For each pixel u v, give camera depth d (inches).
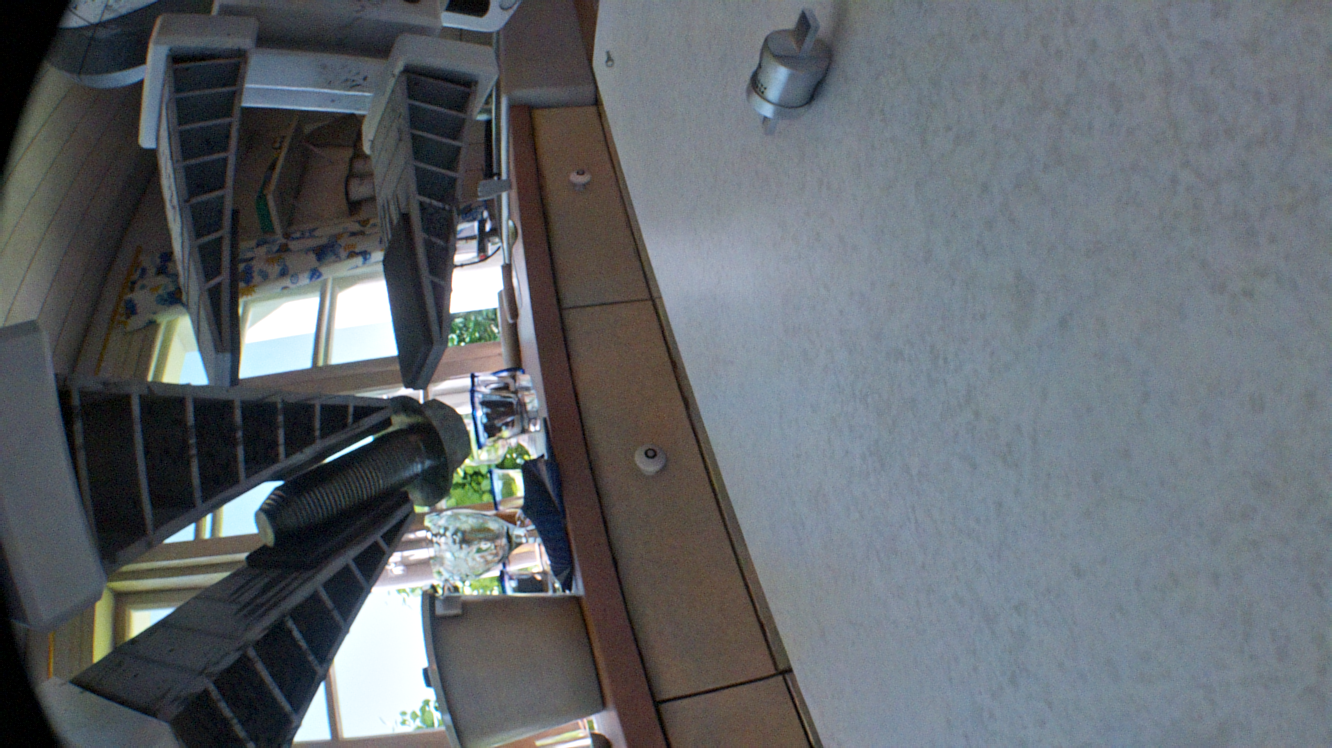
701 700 25.02
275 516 3.47
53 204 42.42
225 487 2.80
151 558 40.40
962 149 8.83
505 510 49.14
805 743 24.78
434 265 5.33
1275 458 5.31
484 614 27.58
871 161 10.92
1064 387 7.78
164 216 64.38
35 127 36.41
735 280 17.29
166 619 2.74
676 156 20.87
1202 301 5.89
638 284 37.71
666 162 22.00
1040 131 7.49
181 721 2.44
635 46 24.72
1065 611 8.08
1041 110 7.41
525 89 45.47
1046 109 7.33
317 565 3.54
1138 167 6.32
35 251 39.55
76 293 48.86
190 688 2.16
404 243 5.03
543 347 33.06
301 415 3.64
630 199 42.09
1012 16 7.48
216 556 42.99
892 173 10.43
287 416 3.65
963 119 8.70
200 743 2.50
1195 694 6.20
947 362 9.84
